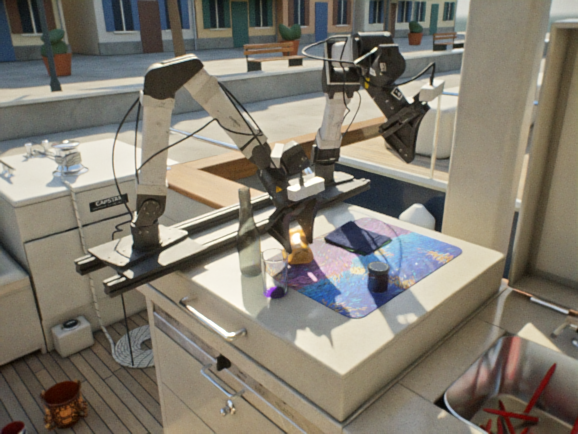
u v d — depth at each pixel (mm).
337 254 1156
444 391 875
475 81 1248
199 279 1058
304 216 1144
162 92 963
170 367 1311
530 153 1042
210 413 1202
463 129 1305
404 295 987
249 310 943
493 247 1339
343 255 1151
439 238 1236
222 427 1173
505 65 1184
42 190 2235
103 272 2476
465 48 1248
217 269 1099
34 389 2166
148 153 1020
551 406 1010
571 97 1029
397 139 1013
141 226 1069
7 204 2197
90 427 1960
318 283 1032
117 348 2407
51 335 2393
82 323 2401
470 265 1101
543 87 985
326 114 1350
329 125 1360
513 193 1298
